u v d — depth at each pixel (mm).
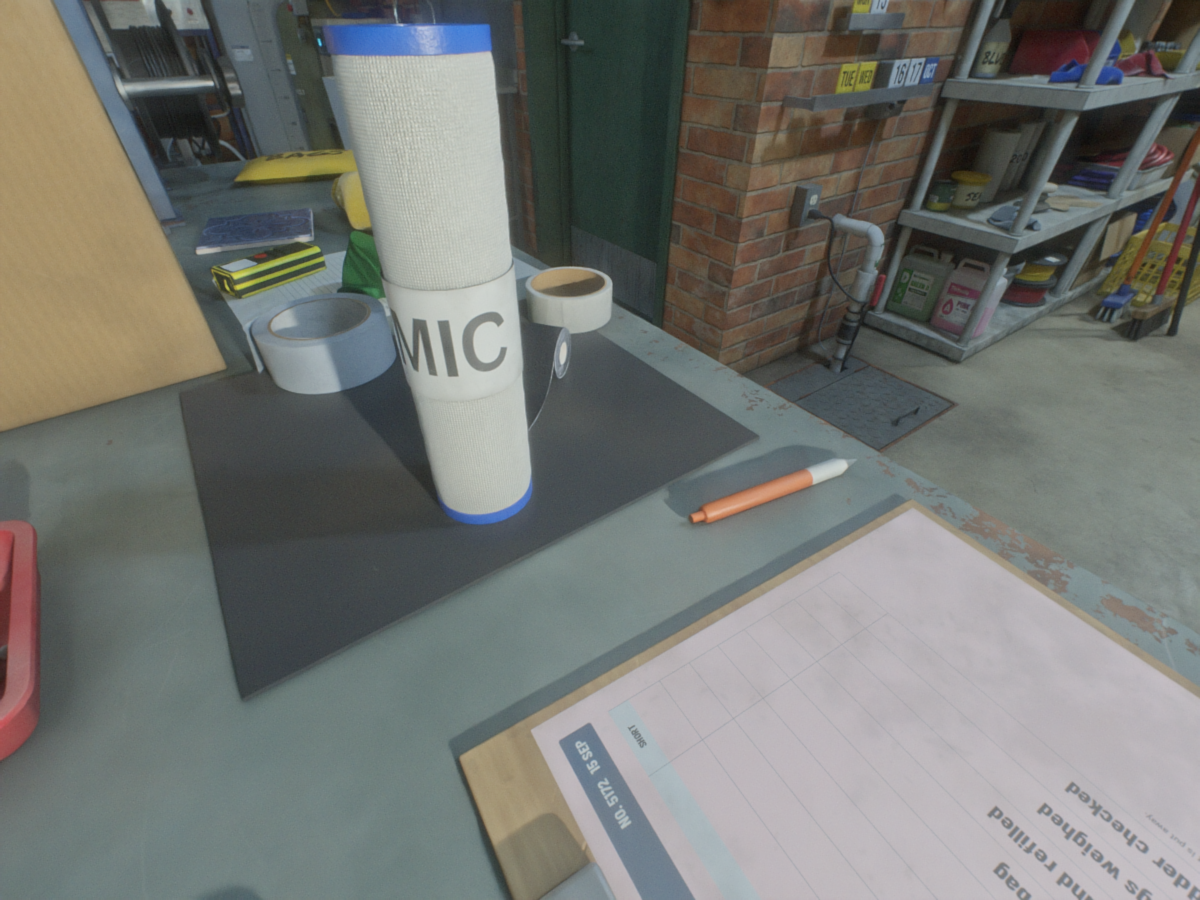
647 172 2178
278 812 227
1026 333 2421
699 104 1675
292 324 503
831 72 1592
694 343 2089
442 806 228
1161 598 1332
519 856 211
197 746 247
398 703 262
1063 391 2053
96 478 390
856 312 2022
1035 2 1980
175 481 387
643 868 208
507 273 267
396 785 234
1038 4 1997
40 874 211
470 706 261
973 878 205
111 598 310
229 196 986
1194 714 252
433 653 282
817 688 263
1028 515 1551
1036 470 1703
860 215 2049
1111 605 304
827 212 1925
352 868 212
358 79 203
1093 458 1747
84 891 206
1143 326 2339
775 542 340
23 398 429
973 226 1998
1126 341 2359
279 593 308
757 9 1420
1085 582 316
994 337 2281
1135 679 265
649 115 2060
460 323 261
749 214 1705
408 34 192
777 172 1679
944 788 229
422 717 257
